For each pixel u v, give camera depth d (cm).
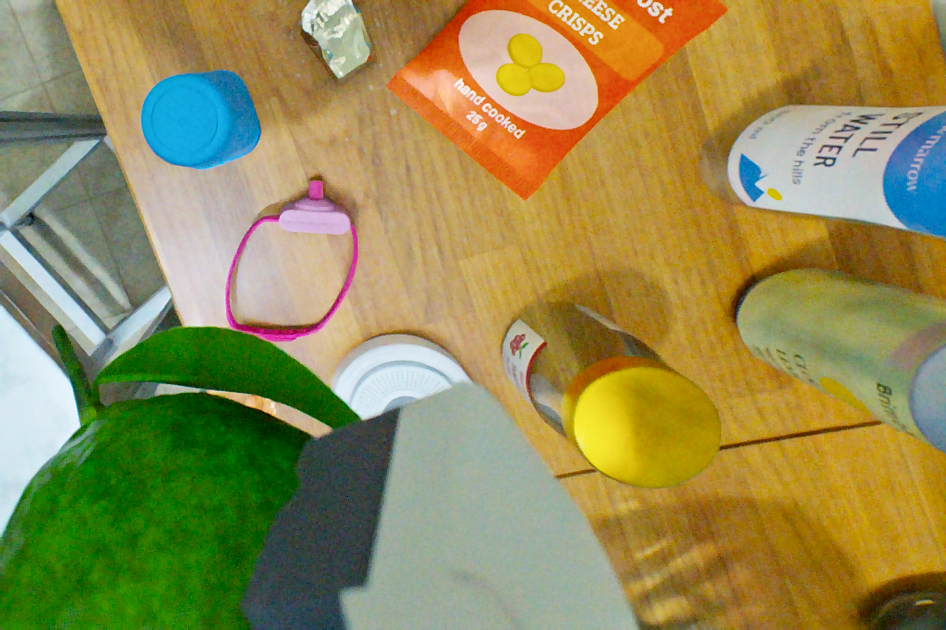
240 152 36.0
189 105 29.0
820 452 37.4
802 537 38.3
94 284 140.0
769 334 33.5
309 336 40.5
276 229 39.6
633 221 36.6
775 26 34.1
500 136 35.8
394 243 38.7
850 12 33.7
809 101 34.5
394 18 36.5
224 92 30.1
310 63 37.6
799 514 38.1
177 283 41.1
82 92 133.0
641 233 36.6
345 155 38.2
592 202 36.7
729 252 36.2
